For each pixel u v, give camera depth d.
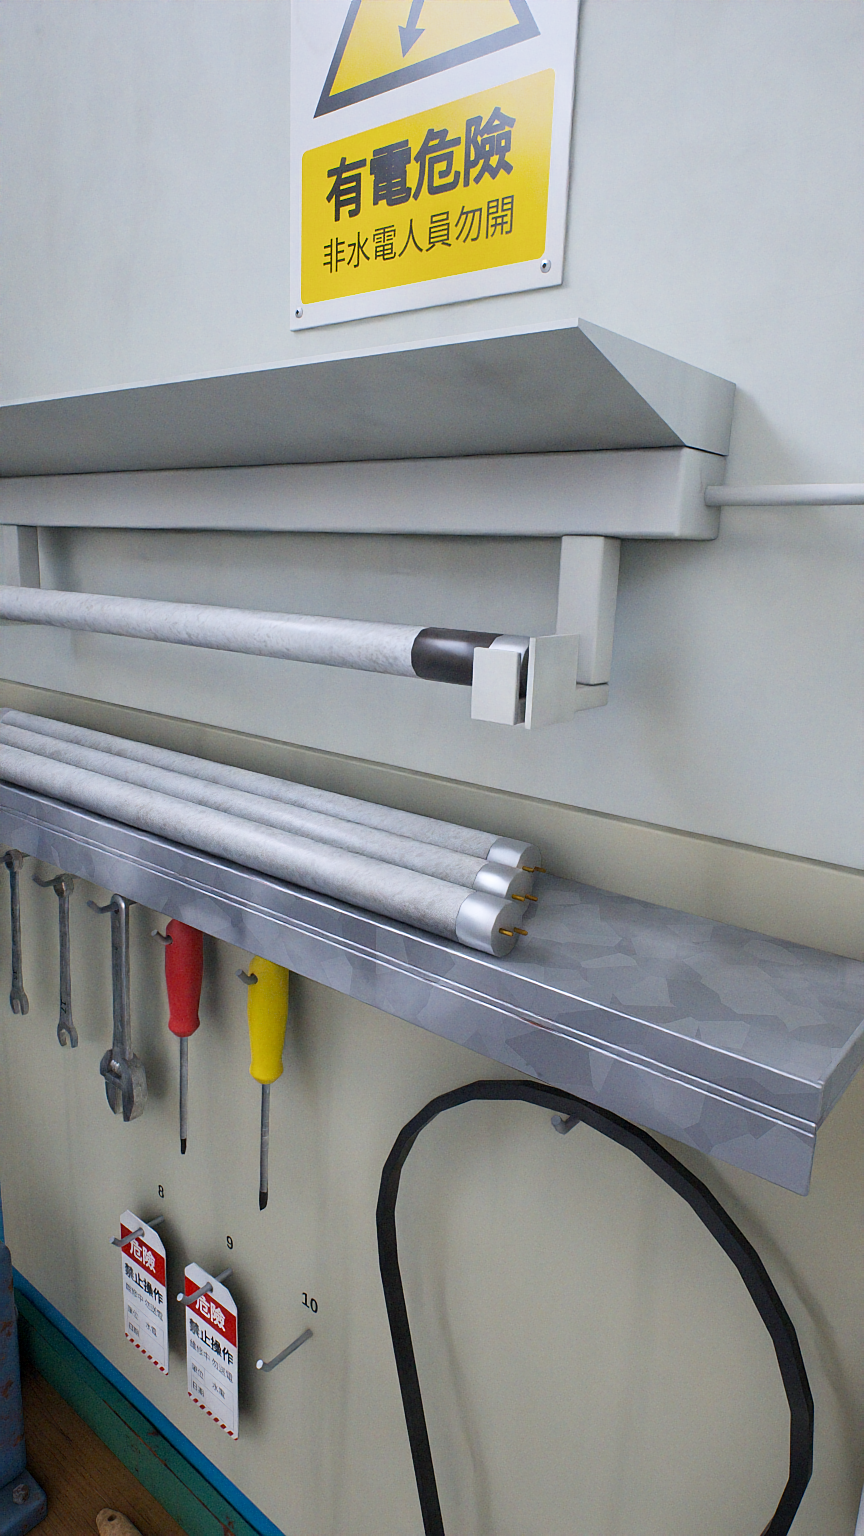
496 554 0.547
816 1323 0.478
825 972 0.422
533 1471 0.622
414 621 0.595
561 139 0.480
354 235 0.574
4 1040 1.045
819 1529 0.495
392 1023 0.643
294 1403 0.789
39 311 0.808
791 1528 0.505
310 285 0.603
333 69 0.565
